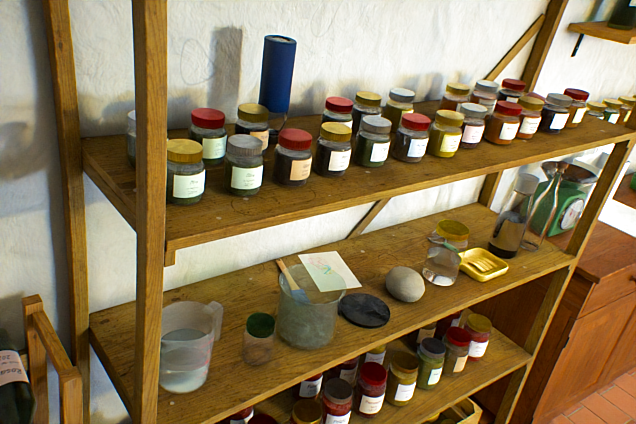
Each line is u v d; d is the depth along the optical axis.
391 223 1.907
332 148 1.110
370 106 1.325
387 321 1.453
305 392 1.728
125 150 1.105
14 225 1.137
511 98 1.630
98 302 1.337
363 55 1.469
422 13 1.527
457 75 1.742
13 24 0.979
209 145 1.074
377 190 1.122
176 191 0.935
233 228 0.925
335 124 1.136
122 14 1.068
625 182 2.785
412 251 1.782
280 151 1.059
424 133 1.264
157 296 0.903
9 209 1.116
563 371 2.306
